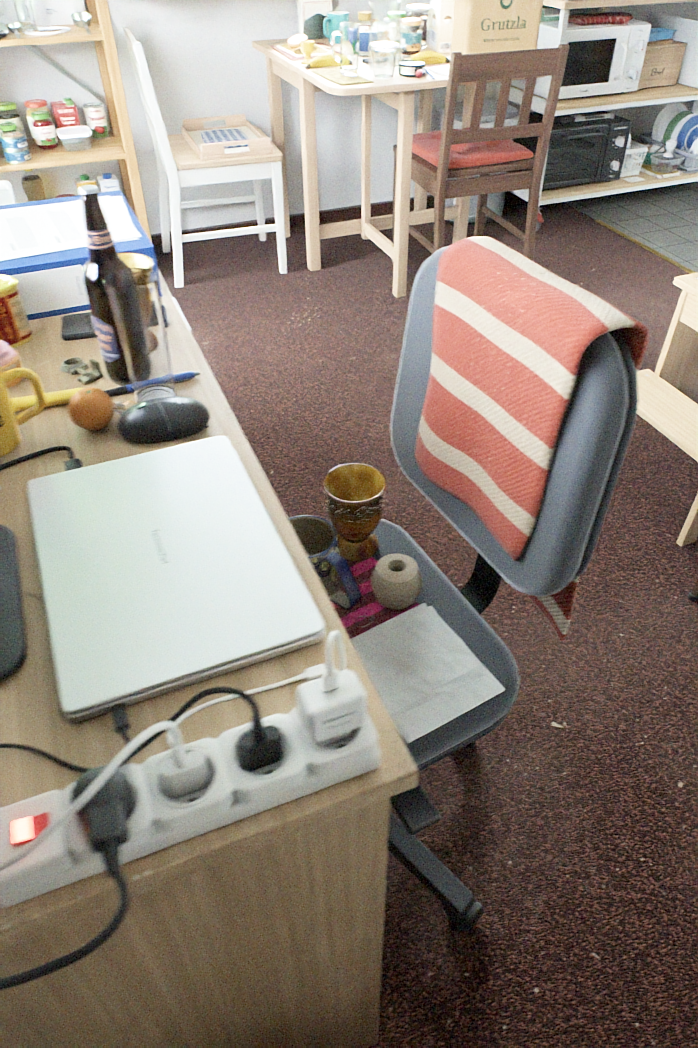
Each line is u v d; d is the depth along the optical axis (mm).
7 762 565
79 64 2750
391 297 2879
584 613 1662
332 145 3277
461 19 2418
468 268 806
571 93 3124
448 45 2686
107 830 464
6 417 839
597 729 1439
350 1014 923
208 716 595
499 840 1275
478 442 878
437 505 1007
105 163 2982
